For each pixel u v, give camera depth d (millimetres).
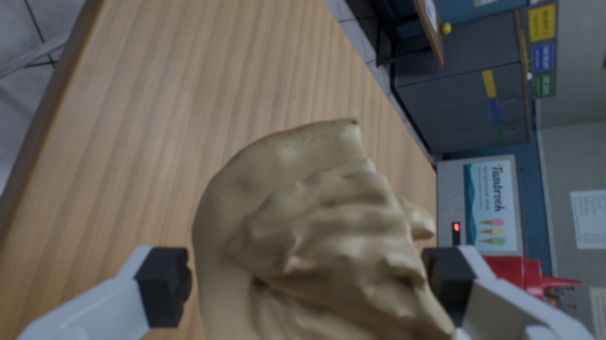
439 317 86
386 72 2982
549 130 4105
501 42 2623
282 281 94
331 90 381
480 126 3331
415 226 99
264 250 93
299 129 115
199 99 223
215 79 236
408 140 615
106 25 175
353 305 91
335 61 396
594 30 2747
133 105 184
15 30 771
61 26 856
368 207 91
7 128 746
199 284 114
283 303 104
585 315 3351
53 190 149
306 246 90
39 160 146
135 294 95
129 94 183
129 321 95
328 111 370
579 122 3928
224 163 237
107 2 177
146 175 187
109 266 166
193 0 226
